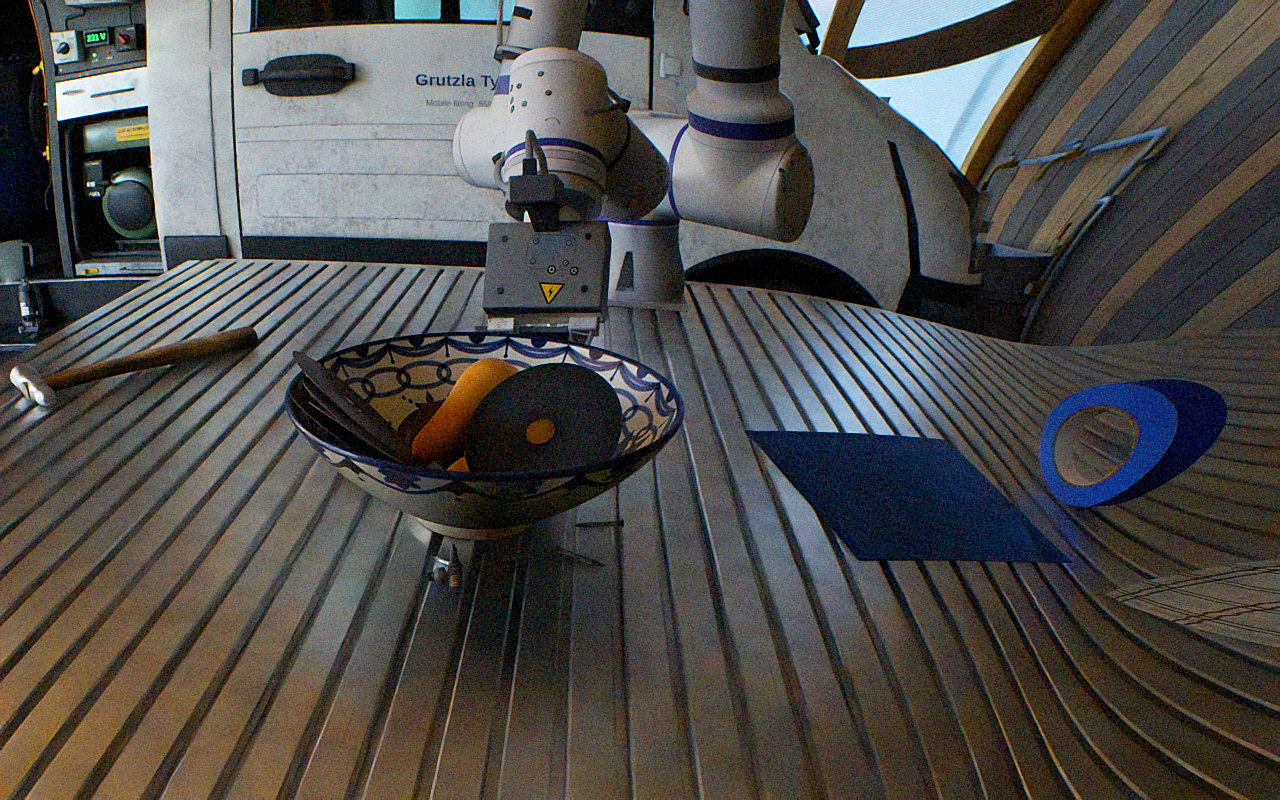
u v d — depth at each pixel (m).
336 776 0.441
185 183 2.159
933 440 0.836
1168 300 3.265
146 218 2.610
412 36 1.838
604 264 0.728
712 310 1.226
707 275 2.337
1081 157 3.804
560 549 0.629
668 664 0.521
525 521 0.589
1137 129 3.689
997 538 0.661
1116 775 0.427
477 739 0.465
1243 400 0.958
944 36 4.263
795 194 1.018
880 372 1.021
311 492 0.721
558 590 0.591
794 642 0.539
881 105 1.728
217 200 2.175
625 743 0.479
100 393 0.928
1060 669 0.509
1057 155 3.932
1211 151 3.394
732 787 0.434
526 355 0.746
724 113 0.940
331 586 0.598
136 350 1.059
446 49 1.848
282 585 0.619
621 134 0.765
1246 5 3.598
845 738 0.463
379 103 1.959
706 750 0.457
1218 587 0.594
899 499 0.713
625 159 0.790
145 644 0.539
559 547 0.631
